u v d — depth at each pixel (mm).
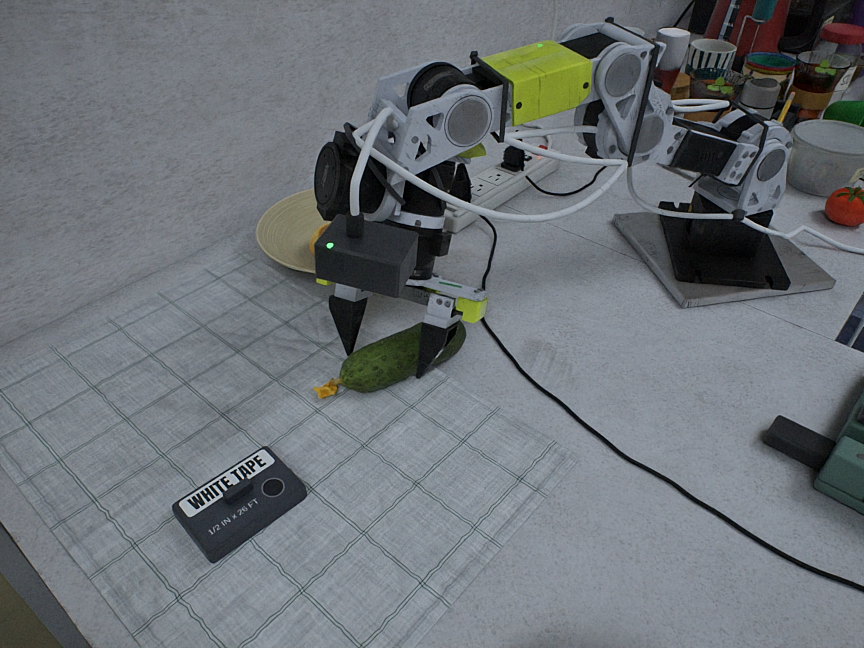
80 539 512
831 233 869
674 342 699
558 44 577
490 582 488
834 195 876
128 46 657
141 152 716
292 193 912
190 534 502
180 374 657
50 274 699
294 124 861
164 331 709
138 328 712
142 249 770
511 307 745
